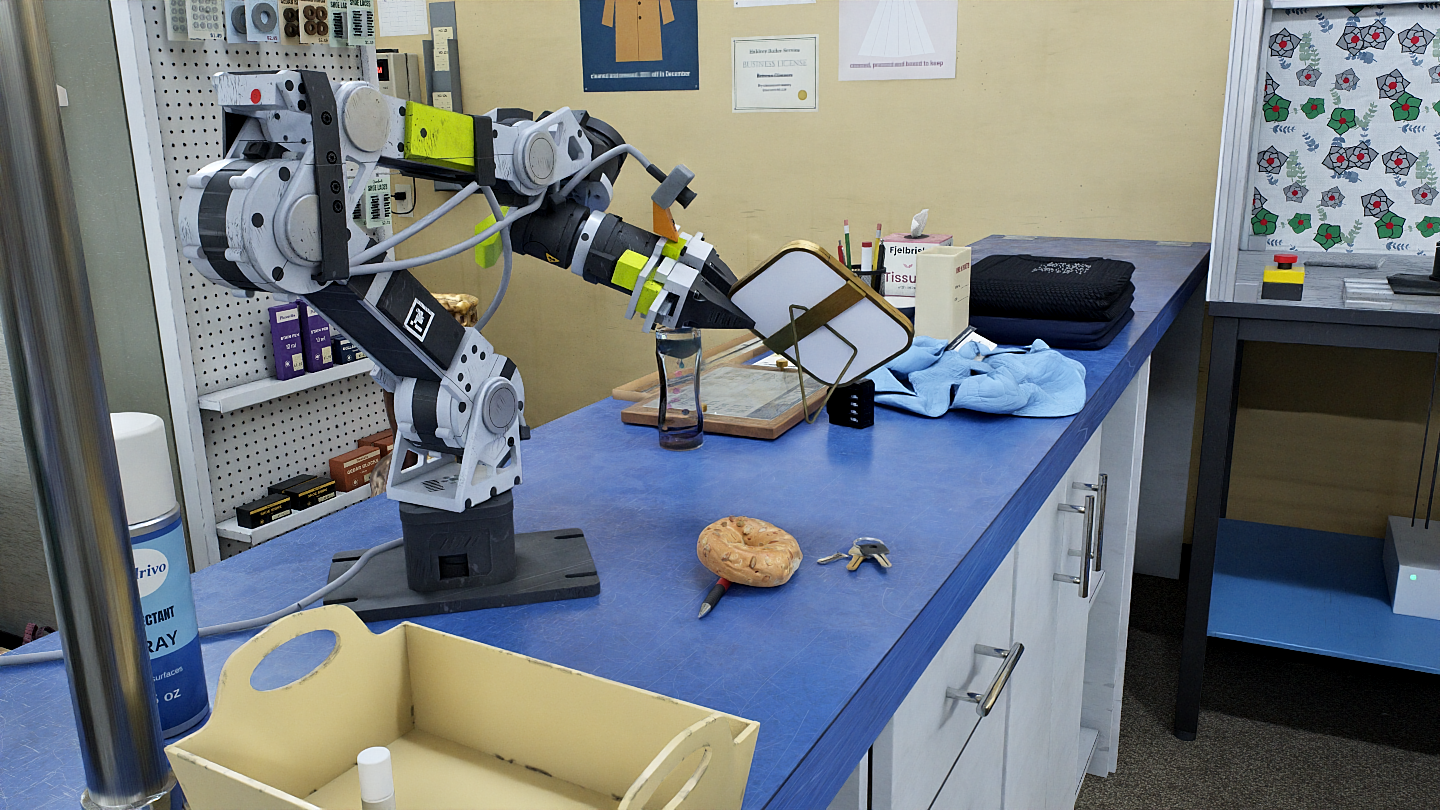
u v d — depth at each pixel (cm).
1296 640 228.9
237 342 244.3
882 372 146.2
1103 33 292.0
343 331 83.0
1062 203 306.7
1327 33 263.8
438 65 388.2
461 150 82.8
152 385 235.8
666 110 354.2
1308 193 273.4
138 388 238.1
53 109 51.6
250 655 61.2
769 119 339.3
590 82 364.0
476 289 405.7
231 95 71.1
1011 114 307.2
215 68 232.4
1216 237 210.2
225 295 240.4
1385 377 281.5
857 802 92.3
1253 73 201.2
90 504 55.1
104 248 232.2
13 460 253.7
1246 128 203.8
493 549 89.5
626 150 96.2
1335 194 271.0
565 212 96.7
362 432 279.8
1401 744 234.4
